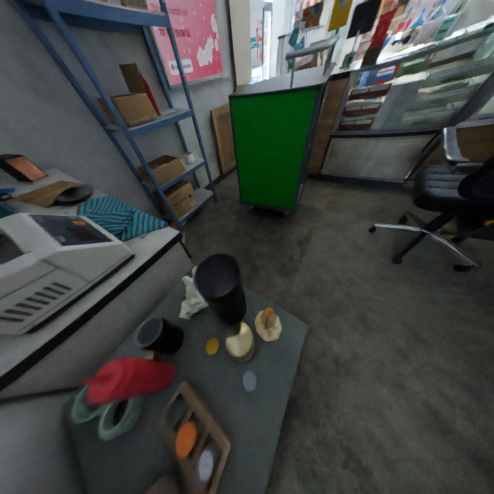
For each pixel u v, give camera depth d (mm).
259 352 376
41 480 295
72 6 814
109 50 1132
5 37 897
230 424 311
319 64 4449
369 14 1492
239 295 320
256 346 384
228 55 1876
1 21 886
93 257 375
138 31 1203
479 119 1284
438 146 1424
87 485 301
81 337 389
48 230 385
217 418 318
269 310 337
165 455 301
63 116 1053
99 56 1105
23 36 924
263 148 1232
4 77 911
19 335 335
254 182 1482
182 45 1431
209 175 1786
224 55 1833
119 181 1360
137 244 501
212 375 360
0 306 303
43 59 970
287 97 976
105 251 389
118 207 658
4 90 917
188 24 1433
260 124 1130
